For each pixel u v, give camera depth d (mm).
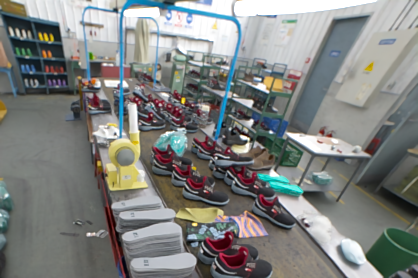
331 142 2985
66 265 2063
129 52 6032
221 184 1706
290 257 1276
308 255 1306
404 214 3479
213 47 6283
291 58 5530
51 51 5559
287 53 5602
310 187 3164
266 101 3135
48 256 2109
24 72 5476
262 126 3527
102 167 1803
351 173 4364
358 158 2848
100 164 1867
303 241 1385
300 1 626
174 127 2346
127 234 1082
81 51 3596
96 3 5230
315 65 5087
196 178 1569
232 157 1575
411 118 3178
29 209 2521
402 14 3787
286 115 6036
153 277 1060
